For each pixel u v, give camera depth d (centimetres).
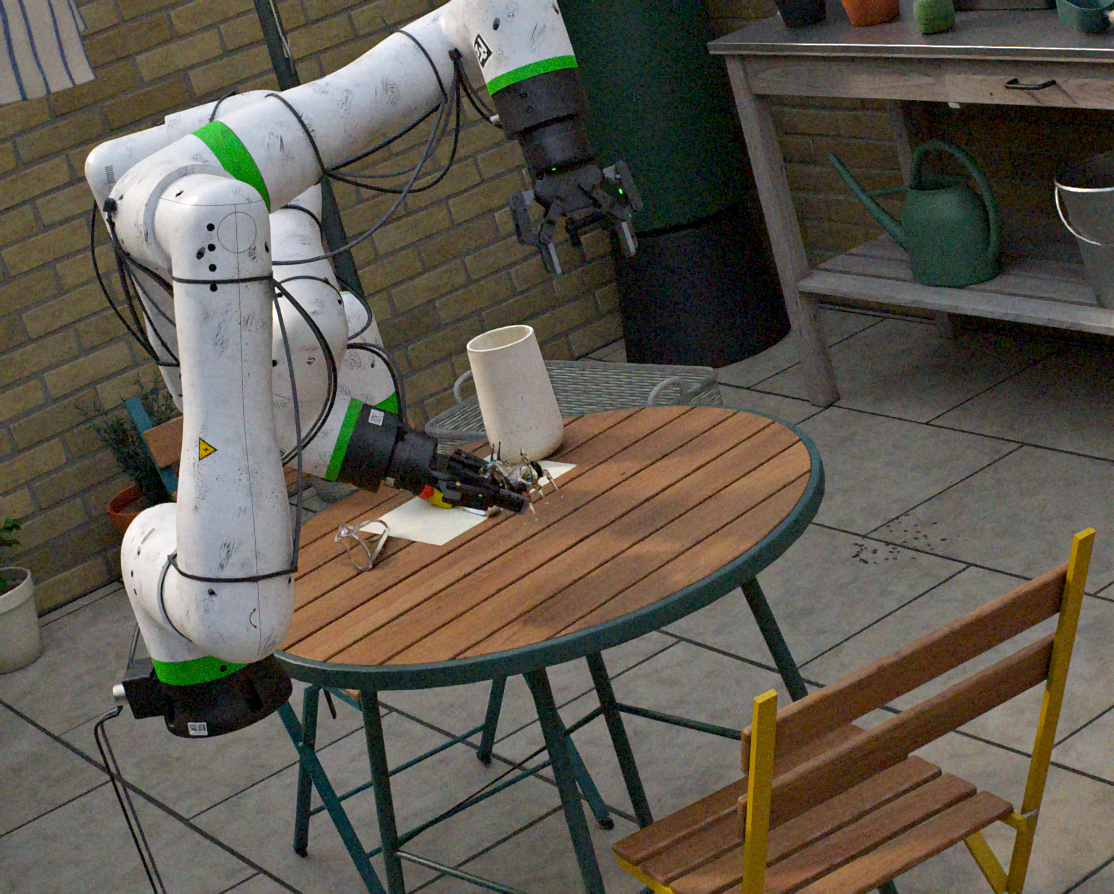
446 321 584.2
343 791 413.8
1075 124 496.3
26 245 521.3
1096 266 446.1
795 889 259.6
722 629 434.8
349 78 266.9
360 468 282.1
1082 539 232.5
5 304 520.7
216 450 246.4
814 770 233.8
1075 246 490.4
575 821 288.7
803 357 526.0
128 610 524.9
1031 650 243.7
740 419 321.4
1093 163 457.3
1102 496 443.7
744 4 572.8
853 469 489.7
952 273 485.1
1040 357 521.1
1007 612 235.6
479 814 392.9
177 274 244.5
